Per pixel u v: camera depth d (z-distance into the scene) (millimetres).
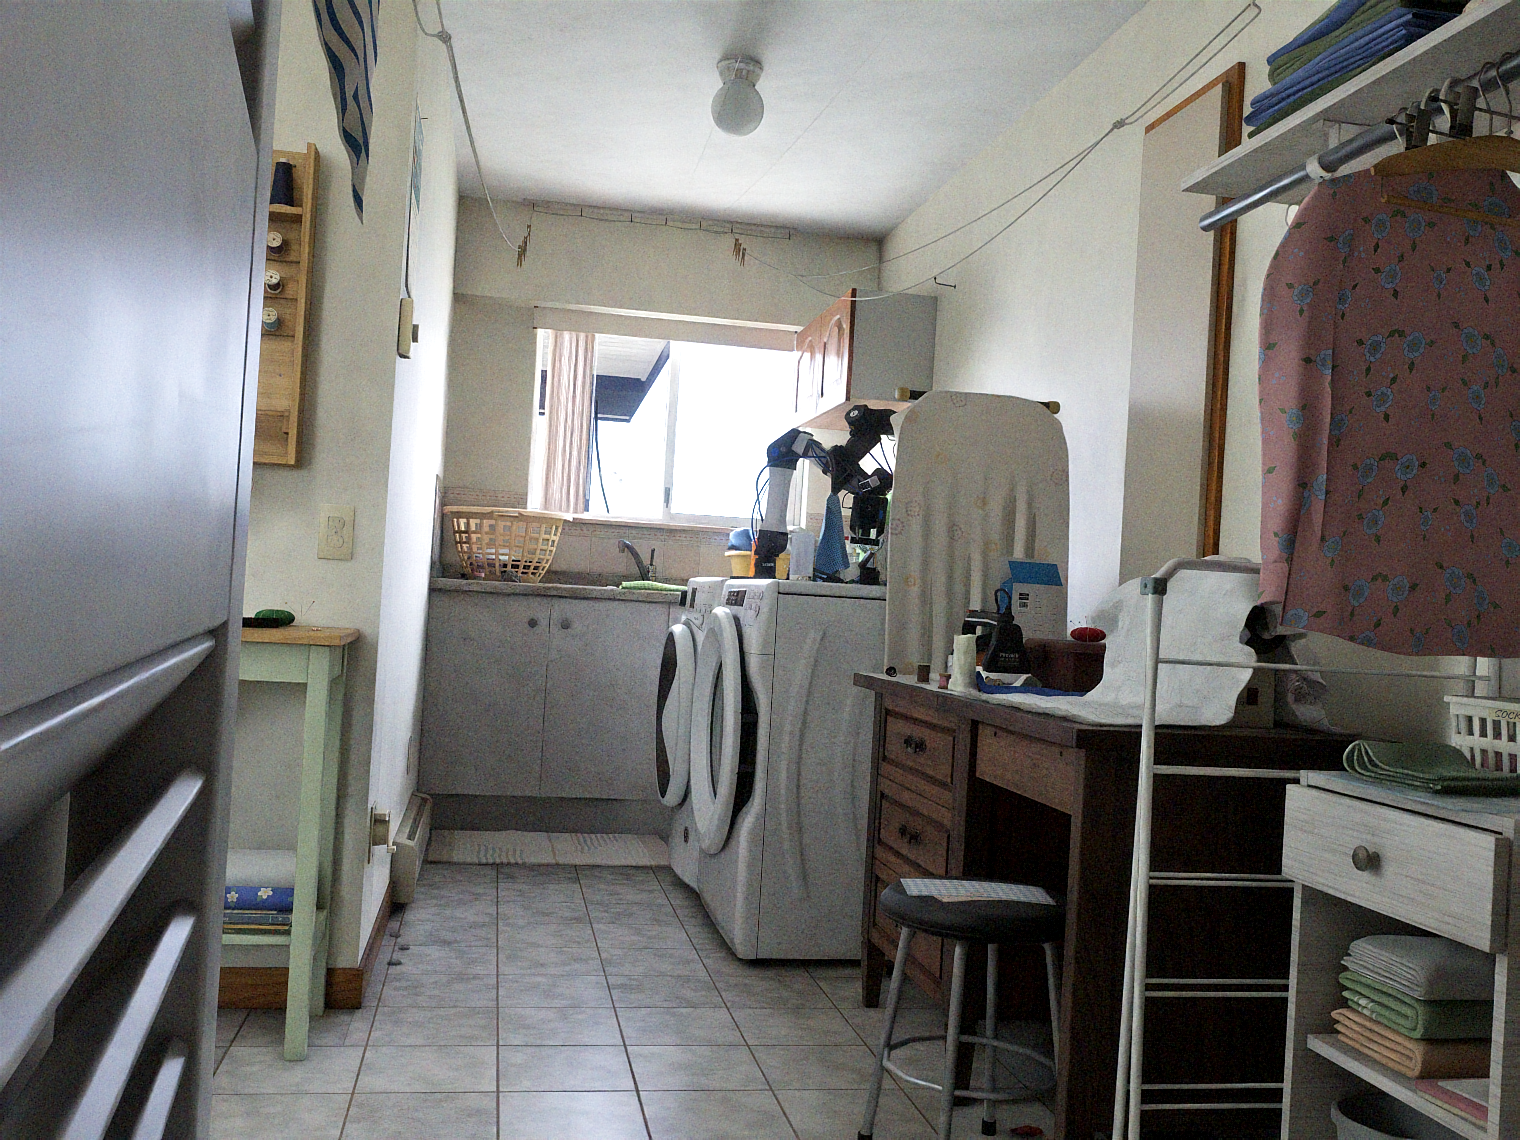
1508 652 1843
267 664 2565
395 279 2924
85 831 276
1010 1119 2487
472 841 4815
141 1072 271
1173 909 2073
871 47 3770
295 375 2804
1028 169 4131
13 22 89
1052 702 2476
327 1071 2524
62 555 114
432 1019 2859
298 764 2885
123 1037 199
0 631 95
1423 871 1617
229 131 226
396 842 3775
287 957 2880
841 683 3448
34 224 98
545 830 5110
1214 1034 2085
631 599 5082
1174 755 2074
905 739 2884
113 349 132
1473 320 1827
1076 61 3782
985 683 2771
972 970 2530
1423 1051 1713
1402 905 1650
